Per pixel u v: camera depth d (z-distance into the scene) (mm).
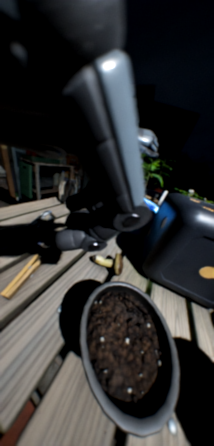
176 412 81
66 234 57
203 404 90
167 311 150
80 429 68
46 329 109
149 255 176
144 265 184
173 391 56
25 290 135
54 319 117
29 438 62
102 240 53
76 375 88
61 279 158
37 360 90
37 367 87
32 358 91
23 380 80
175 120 2743
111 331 79
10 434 316
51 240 224
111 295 103
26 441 61
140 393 58
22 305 126
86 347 65
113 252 232
